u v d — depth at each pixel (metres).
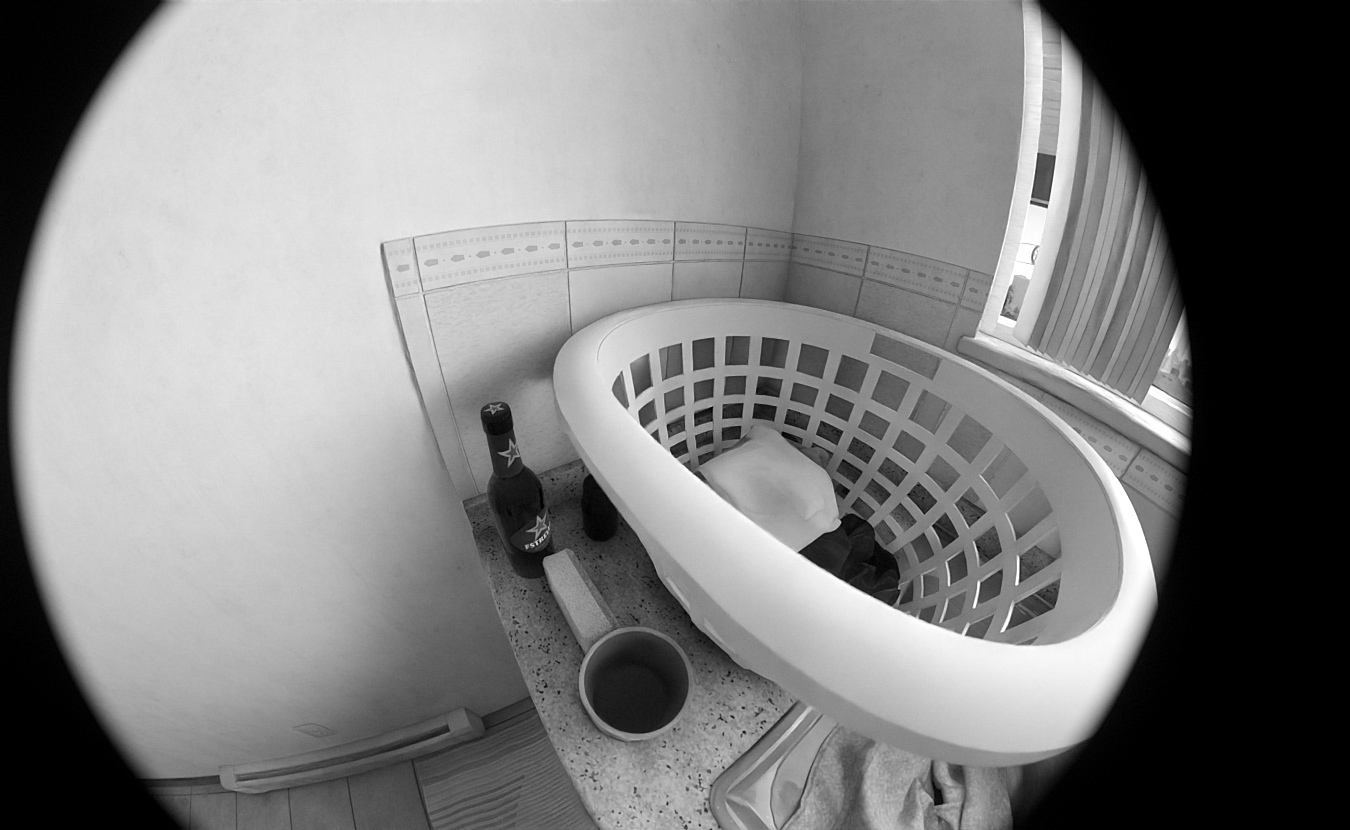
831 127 0.358
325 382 0.258
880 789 0.179
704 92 0.306
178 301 0.151
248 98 0.120
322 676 0.397
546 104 0.245
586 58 0.235
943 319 0.316
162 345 0.152
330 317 0.238
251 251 0.177
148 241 0.116
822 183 0.413
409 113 0.196
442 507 0.390
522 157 0.261
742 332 0.418
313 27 0.117
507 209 0.279
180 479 0.193
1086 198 0.109
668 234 0.371
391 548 0.374
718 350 0.420
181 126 0.096
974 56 0.143
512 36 0.197
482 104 0.220
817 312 0.378
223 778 0.293
